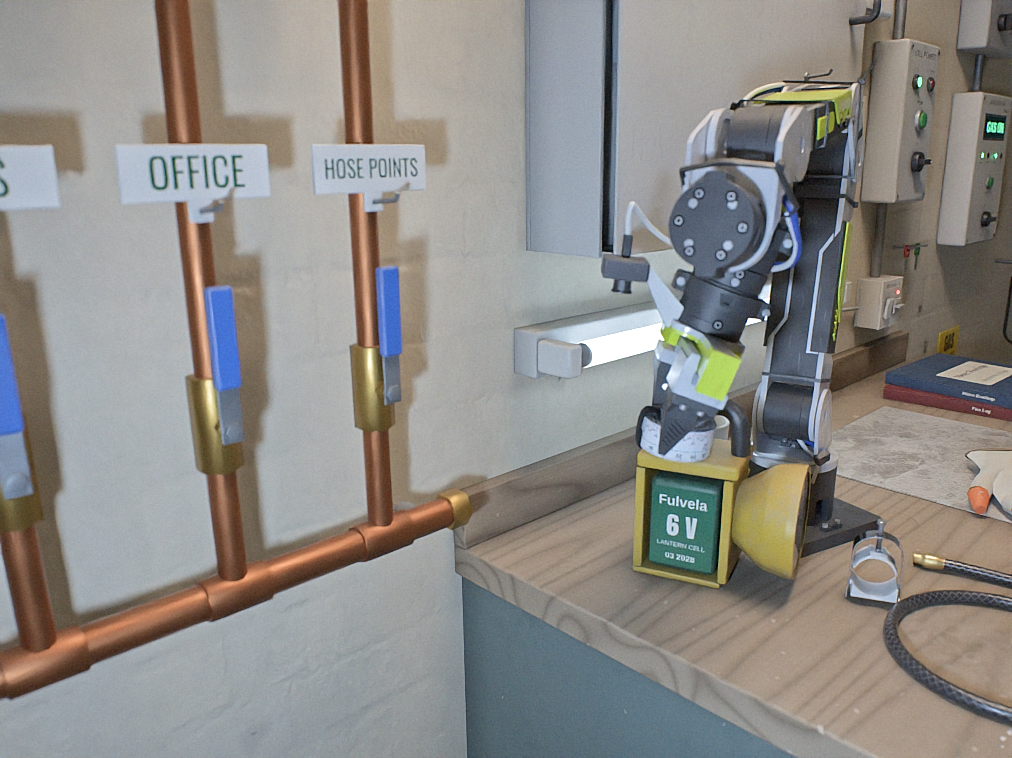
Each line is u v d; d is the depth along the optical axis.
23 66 0.511
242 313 0.647
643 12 0.728
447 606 0.871
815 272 0.811
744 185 0.582
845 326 1.427
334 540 0.661
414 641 0.847
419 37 0.712
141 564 0.628
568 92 0.767
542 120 0.798
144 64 0.561
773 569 0.726
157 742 0.665
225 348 0.534
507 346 0.859
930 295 1.691
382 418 0.656
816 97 0.695
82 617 0.604
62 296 0.553
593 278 0.934
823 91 0.735
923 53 1.303
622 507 0.942
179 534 0.645
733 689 0.619
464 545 0.843
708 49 0.805
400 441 0.784
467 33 0.747
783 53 0.901
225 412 0.547
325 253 0.689
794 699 0.601
